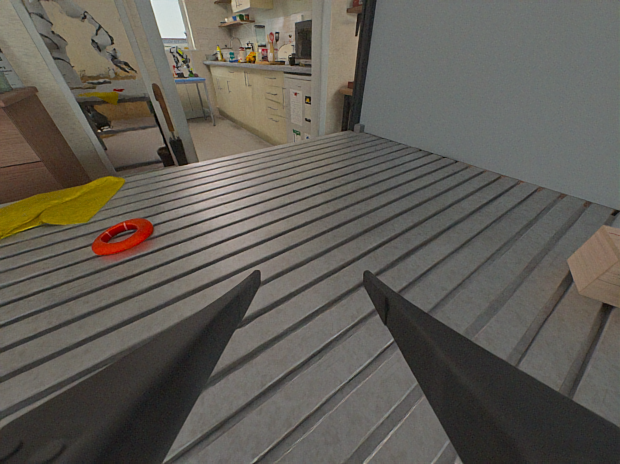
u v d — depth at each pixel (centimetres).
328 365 21.8
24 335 24.4
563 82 42.9
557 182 48.1
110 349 23.1
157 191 49.9
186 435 17.9
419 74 63.2
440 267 31.8
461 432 5.7
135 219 38.7
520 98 48.4
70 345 23.7
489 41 49.3
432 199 48.7
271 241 36.3
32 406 19.4
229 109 386.6
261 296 28.1
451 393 6.2
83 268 32.0
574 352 22.6
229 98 368.1
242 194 48.6
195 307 26.9
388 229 38.6
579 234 37.2
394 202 45.7
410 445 17.3
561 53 41.9
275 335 24.3
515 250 34.3
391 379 20.8
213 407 19.3
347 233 37.8
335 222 40.3
